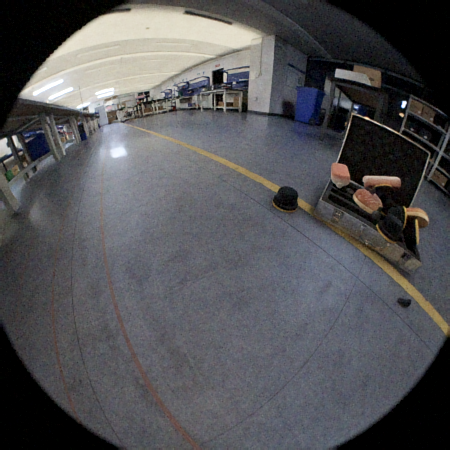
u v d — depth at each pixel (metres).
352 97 1.213
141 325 0.208
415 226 0.248
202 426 0.100
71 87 2.945
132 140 1.273
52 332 0.146
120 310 0.221
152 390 0.133
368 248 0.332
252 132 1.333
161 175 0.600
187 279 0.281
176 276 0.284
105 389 0.112
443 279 0.197
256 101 3.935
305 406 0.114
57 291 0.213
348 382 0.125
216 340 0.203
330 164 0.814
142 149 0.946
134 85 7.469
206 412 0.118
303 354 0.179
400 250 0.260
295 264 0.307
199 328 0.216
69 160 1.138
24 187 0.805
